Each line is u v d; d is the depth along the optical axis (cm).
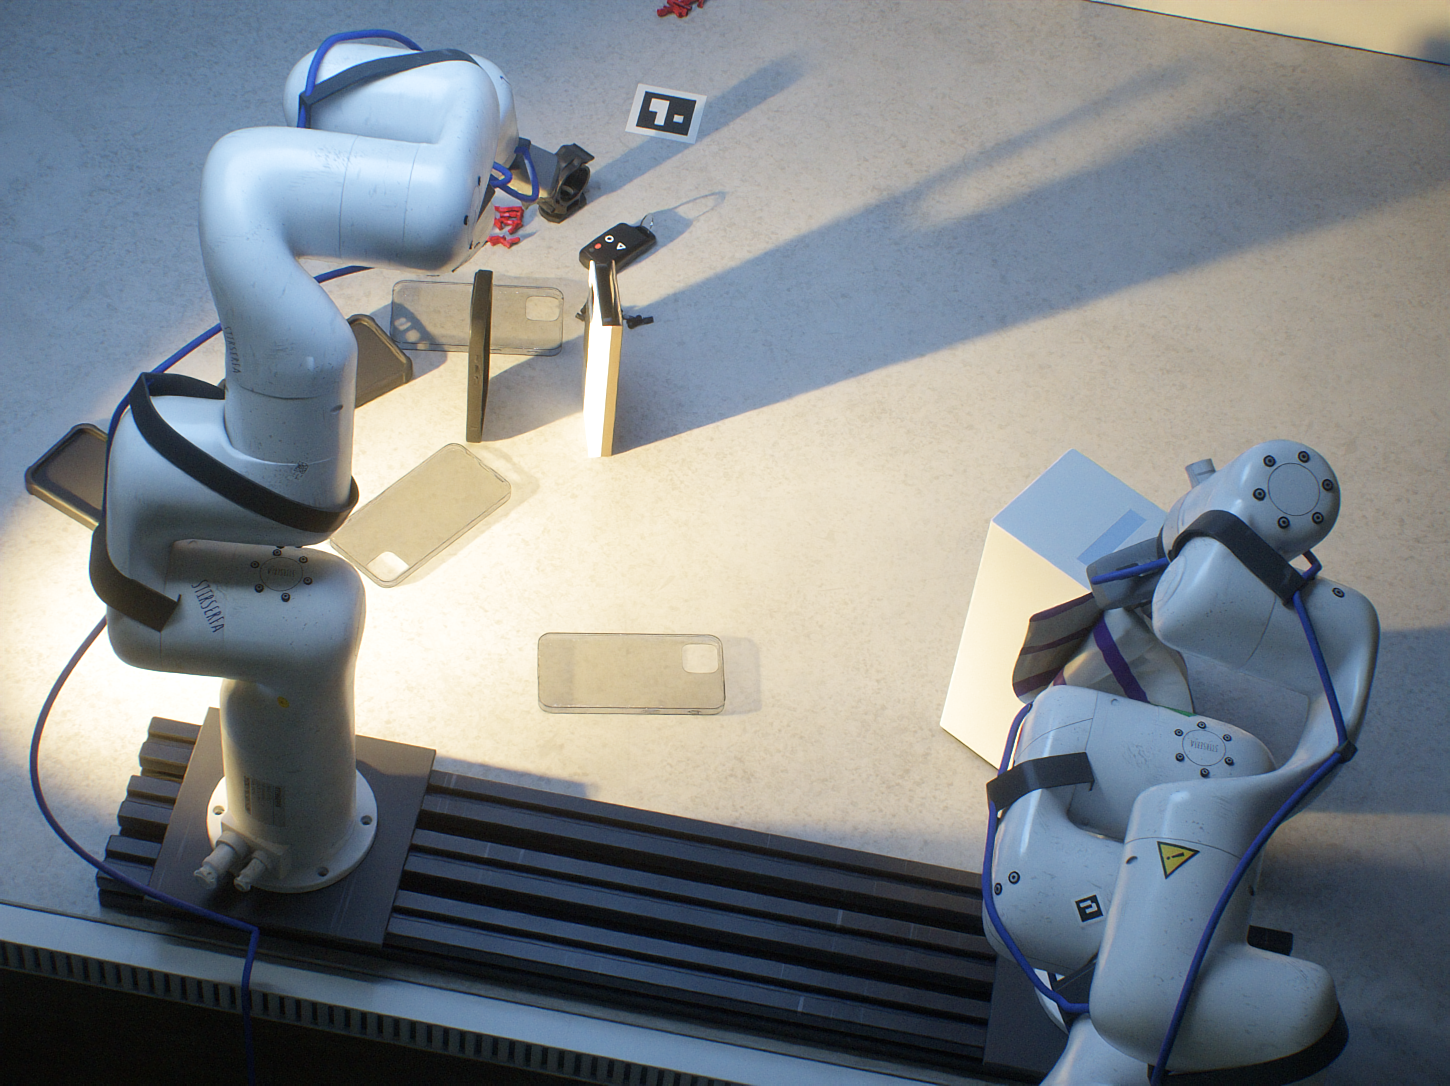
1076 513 228.6
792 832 242.3
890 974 232.2
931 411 270.0
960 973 231.1
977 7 302.3
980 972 231.3
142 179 279.0
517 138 244.8
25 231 274.0
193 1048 309.2
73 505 254.1
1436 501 268.6
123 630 208.0
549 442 264.3
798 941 231.6
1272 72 300.1
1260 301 281.4
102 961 230.9
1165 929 184.1
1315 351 278.2
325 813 225.7
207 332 210.4
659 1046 230.2
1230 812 187.1
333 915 229.0
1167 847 186.4
